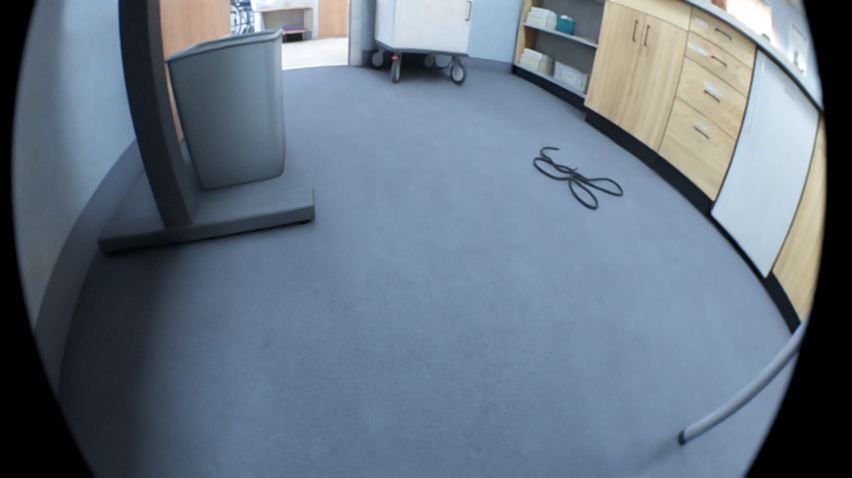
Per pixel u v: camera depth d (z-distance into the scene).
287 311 0.332
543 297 0.408
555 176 0.766
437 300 0.394
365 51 1.737
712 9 0.455
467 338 0.344
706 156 0.660
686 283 0.397
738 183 0.466
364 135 0.843
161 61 0.244
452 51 1.486
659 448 0.137
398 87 1.371
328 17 3.092
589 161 0.942
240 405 0.203
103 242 0.217
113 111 0.323
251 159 0.535
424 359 0.313
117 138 0.350
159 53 0.234
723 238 0.553
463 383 0.288
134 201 0.386
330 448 0.201
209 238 0.395
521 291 0.418
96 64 0.214
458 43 1.478
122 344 0.149
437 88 1.456
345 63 1.782
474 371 0.303
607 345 0.316
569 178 0.755
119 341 0.147
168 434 0.114
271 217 0.432
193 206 0.365
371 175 0.659
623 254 0.501
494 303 0.397
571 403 0.251
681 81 0.757
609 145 1.187
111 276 0.212
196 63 0.370
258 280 0.360
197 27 0.728
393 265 0.442
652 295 0.388
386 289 0.400
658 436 0.154
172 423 0.130
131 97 0.207
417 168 0.715
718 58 0.505
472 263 0.465
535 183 0.731
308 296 0.362
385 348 0.320
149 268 0.283
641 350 0.291
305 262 0.413
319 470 0.177
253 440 0.176
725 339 0.210
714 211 0.618
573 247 0.518
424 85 1.474
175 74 0.349
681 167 0.818
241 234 0.427
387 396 0.266
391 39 1.323
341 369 0.284
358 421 0.235
